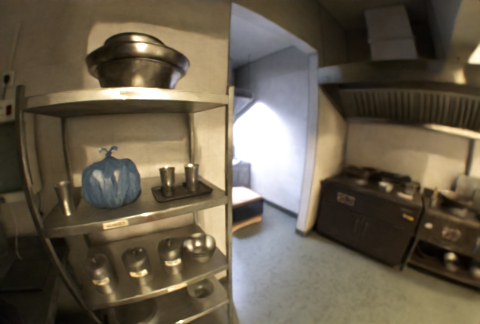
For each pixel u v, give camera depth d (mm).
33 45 321
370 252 1576
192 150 1009
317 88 1844
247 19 1221
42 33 332
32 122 429
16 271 248
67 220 364
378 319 814
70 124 603
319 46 1729
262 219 2790
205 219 1222
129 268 526
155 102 525
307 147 2089
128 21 641
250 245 2105
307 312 1097
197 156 1098
